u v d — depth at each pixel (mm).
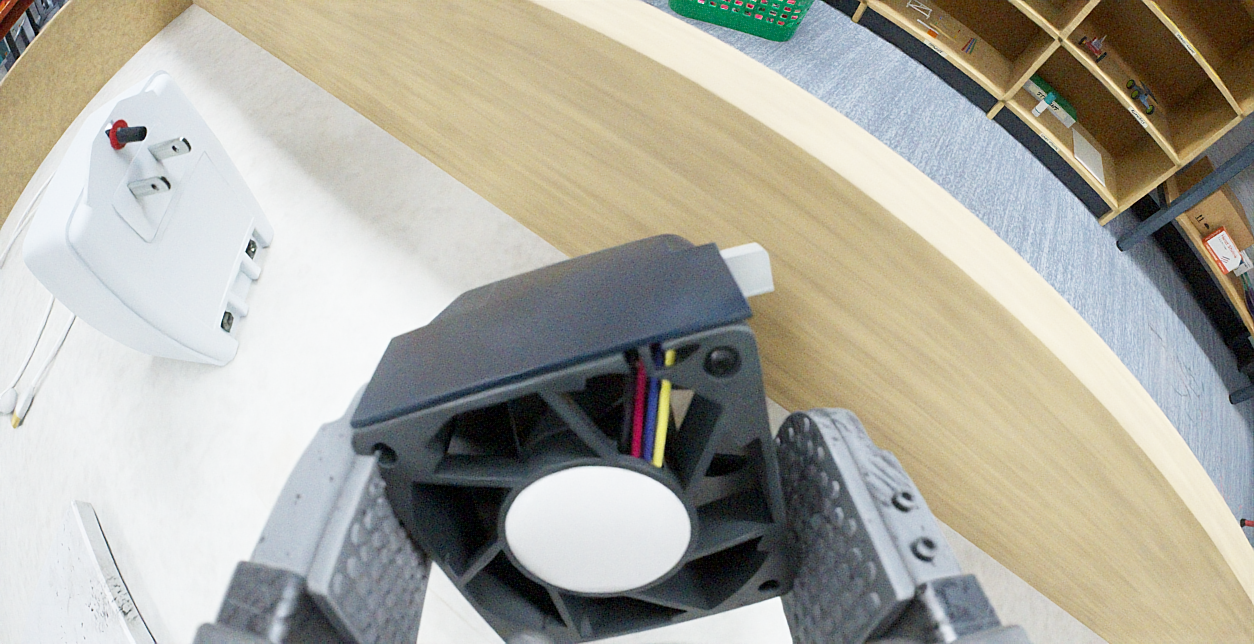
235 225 116
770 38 1057
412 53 117
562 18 85
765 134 87
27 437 68
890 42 1224
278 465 122
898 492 74
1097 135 1274
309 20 124
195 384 117
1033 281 92
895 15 1139
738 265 88
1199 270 1325
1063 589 163
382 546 63
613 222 139
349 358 139
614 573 82
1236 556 92
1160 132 933
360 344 142
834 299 115
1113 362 93
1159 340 1156
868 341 120
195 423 114
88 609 61
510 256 165
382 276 151
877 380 130
